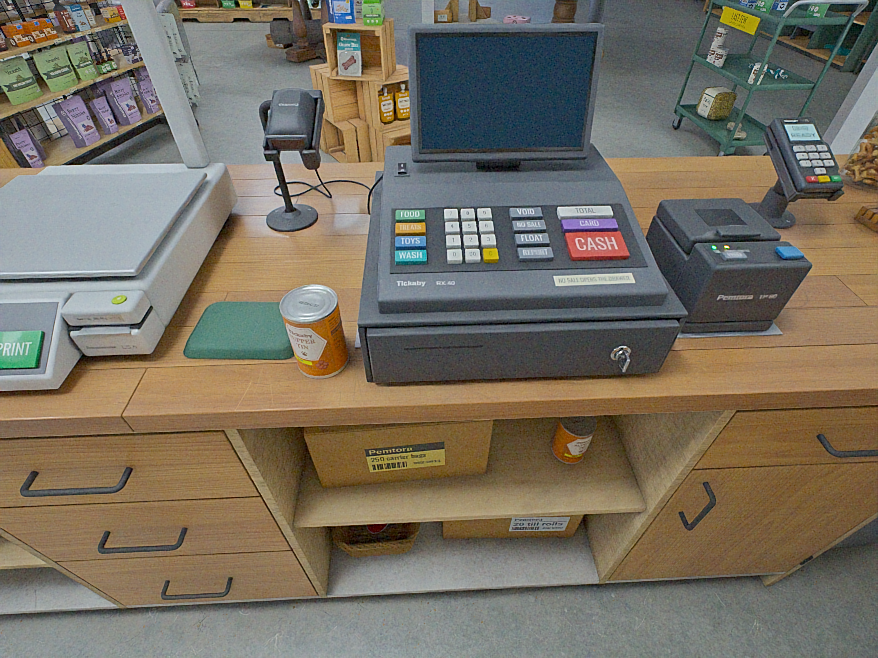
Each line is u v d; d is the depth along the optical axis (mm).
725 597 1262
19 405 598
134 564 957
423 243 592
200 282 786
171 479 725
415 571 1198
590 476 960
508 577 1189
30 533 834
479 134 669
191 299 753
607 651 1172
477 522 1186
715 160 1148
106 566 957
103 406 598
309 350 593
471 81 637
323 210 963
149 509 792
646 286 565
